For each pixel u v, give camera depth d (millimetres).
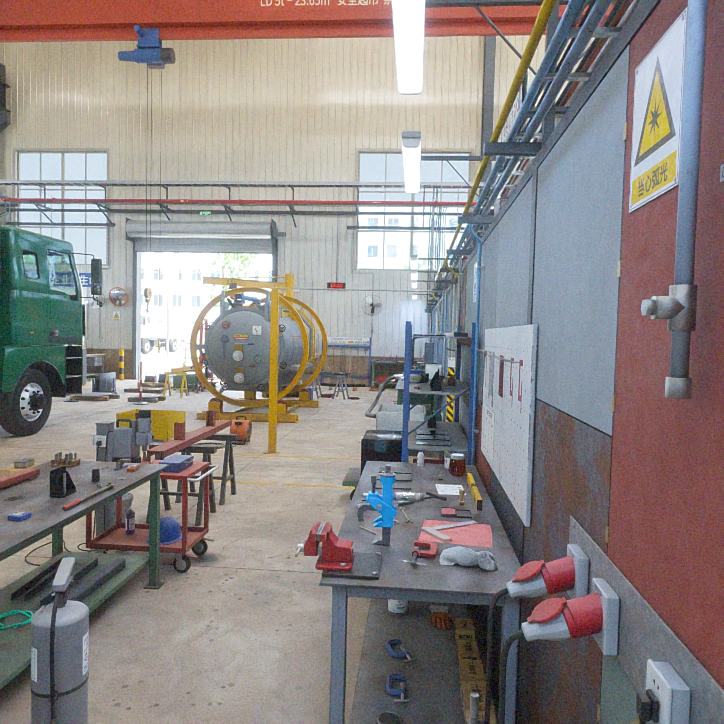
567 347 1764
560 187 1910
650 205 1164
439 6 2329
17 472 3449
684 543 978
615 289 1353
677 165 1040
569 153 1808
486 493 3256
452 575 2124
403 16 2227
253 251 19454
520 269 2610
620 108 1355
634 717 1168
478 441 4069
